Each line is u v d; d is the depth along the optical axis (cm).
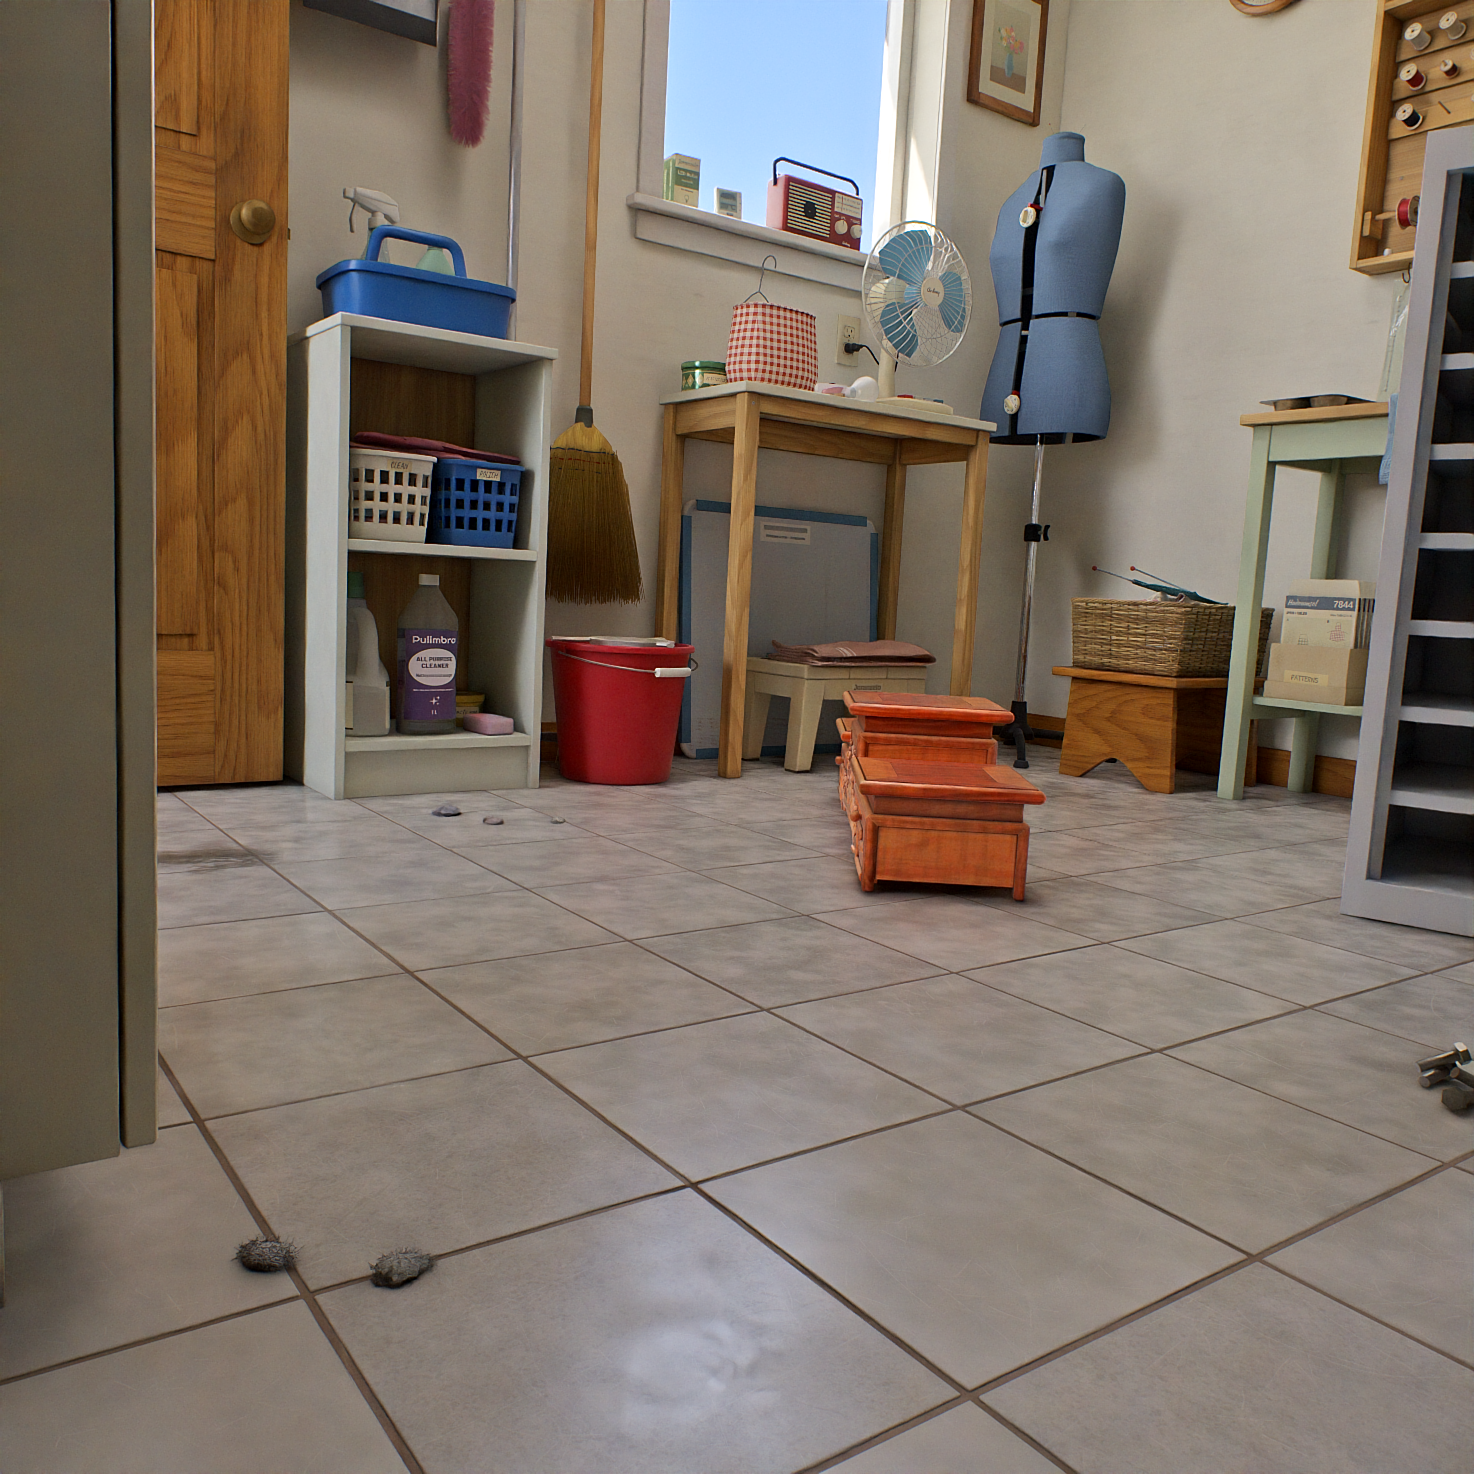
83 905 64.8
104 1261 69.8
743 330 250.6
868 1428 59.2
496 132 244.2
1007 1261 74.8
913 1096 98.7
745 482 249.3
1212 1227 80.2
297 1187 79.2
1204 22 298.6
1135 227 316.0
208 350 204.6
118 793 65.9
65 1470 53.8
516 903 150.4
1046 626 342.8
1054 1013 120.4
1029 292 305.4
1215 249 297.9
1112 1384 63.5
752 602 289.6
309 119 223.8
